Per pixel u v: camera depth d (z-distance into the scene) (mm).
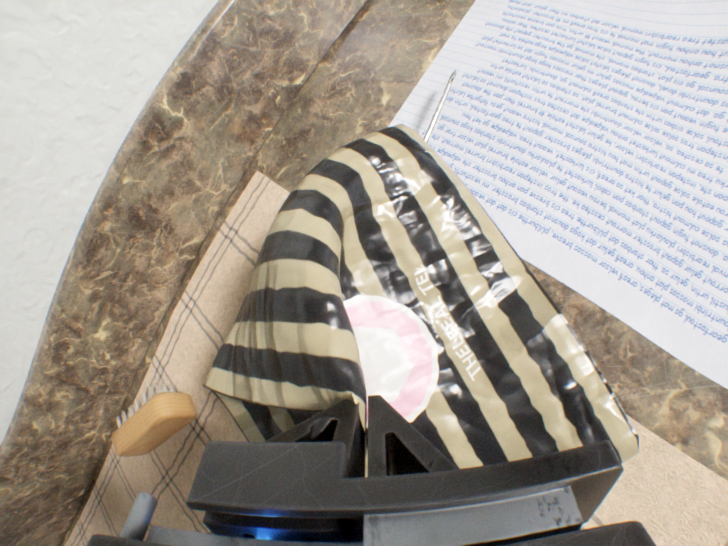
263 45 244
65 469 292
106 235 233
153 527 64
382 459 96
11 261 201
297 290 135
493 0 226
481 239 183
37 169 190
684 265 143
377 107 252
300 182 171
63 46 167
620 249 161
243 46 234
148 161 231
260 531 68
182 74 215
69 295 230
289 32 252
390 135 193
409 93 242
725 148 142
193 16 212
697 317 136
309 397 133
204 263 295
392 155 183
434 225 183
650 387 140
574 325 166
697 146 148
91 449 307
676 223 148
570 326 165
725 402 124
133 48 196
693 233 143
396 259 184
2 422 242
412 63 247
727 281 132
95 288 244
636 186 162
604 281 162
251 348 155
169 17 201
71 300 233
